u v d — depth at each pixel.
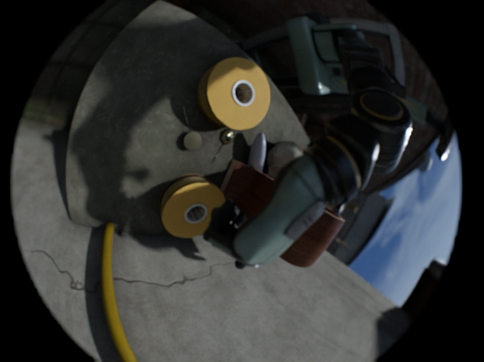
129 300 0.092
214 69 0.138
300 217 0.086
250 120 0.219
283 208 0.087
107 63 0.061
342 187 0.073
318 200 0.083
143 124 0.153
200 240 0.327
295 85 0.573
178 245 0.268
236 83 0.167
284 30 0.318
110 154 0.136
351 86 0.092
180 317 0.114
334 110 1.041
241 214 0.163
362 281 0.351
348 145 0.072
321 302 0.218
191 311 0.133
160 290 0.143
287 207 0.086
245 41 0.527
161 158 0.197
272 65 1.030
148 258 0.188
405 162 0.680
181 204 0.214
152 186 0.207
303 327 0.136
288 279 0.301
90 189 0.126
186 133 0.205
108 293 0.065
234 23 0.538
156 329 0.074
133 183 0.181
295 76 0.528
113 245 0.156
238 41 0.550
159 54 0.105
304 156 0.091
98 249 0.123
